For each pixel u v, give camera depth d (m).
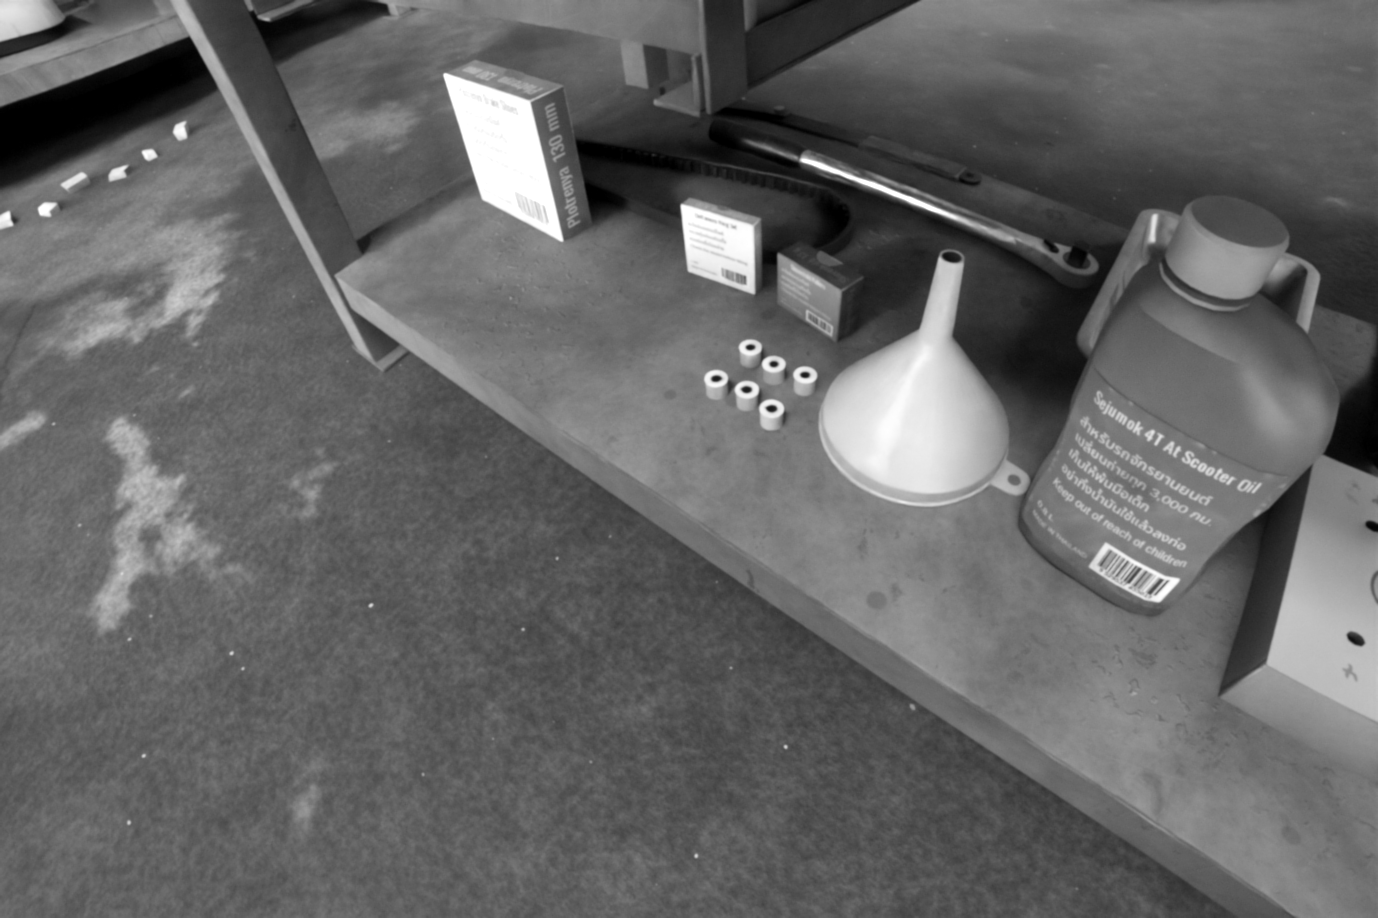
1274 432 0.236
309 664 0.514
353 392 0.700
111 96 1.504
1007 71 1.061
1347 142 0.862
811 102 1.013
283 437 0.670
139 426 0.708
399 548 0.574
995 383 0.467
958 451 0.397
